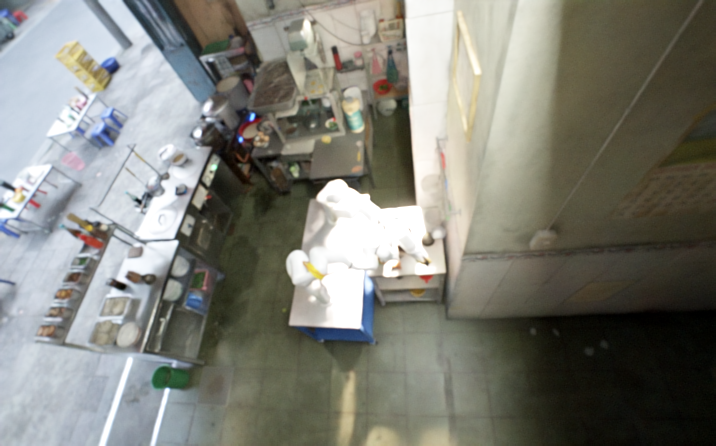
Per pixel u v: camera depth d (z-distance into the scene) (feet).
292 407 7.801
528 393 6.906
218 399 8.263
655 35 1.707
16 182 13.233
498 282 5.483
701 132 2.307
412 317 8.312
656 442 6.000
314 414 7.618
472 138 3.134
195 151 9.909
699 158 2.561
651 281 5.279
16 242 13.511
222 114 10.627
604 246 4.121
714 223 3.504
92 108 18.363
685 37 1.705
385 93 11.423
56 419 8.911
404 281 7.353
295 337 8.697
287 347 8.601
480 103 2.664
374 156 11.417
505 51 1.884
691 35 1.693
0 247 13.608
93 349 6.667
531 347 7.352
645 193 3.029
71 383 9.409
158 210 8.908
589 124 2.306
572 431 6.392
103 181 14.309
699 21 1.626
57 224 13.484
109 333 7.022
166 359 7.906
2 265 12.946
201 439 7.842
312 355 8.354
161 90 17.466
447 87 4.439
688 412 6.113
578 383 6.788
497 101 2.167
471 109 2.852
